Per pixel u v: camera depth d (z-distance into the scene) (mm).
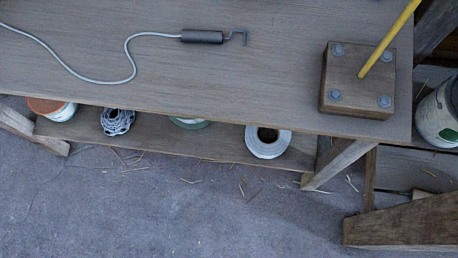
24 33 735
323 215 1405
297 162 1173
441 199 734
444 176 1179
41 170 1471
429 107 1131
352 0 740
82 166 1471
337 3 739
